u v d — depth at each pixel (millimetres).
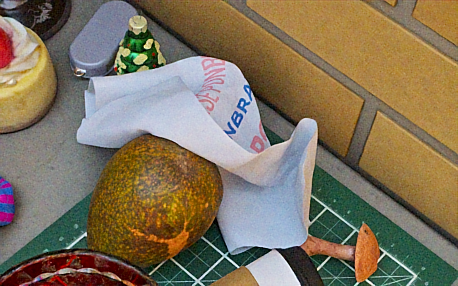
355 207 543
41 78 534
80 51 571
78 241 508
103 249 464
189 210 451
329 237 528
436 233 543
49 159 541
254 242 498
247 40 555
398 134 509
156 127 456
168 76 522
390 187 553
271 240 503
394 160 530
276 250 456
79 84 576
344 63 500
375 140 530
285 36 527
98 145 506
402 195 550
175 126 451
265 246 499
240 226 505
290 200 522
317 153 566
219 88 511
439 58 441
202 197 454
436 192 522
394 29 450
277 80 561
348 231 532
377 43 467
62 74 580
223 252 514
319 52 510
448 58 438
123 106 494
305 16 496
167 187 445
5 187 507
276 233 510
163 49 602
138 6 630
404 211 549
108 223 454
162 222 448
